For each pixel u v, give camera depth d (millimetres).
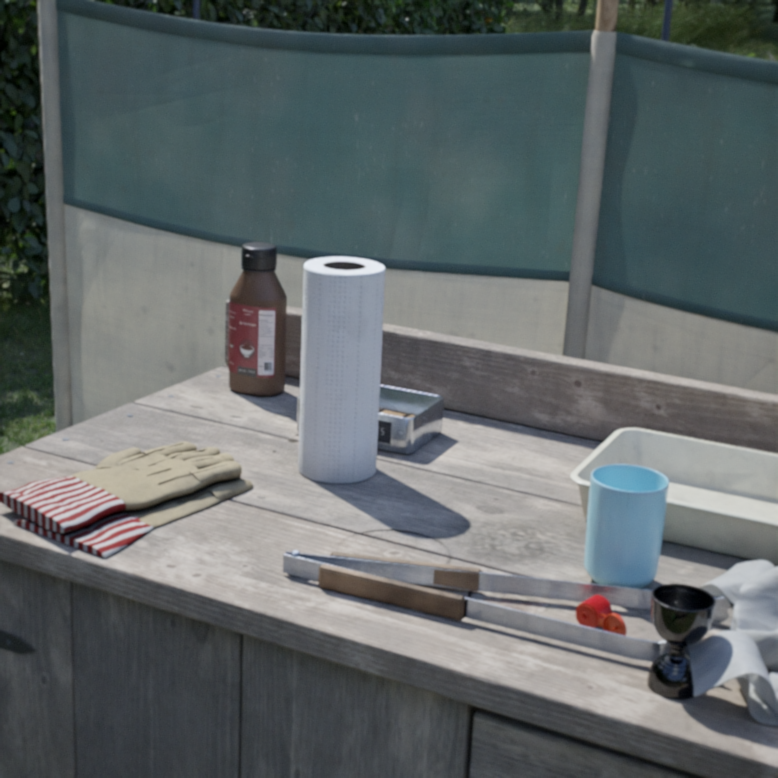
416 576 1245
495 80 1917
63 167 2325
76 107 2266
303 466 1493
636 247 1875
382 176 2008
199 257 2190
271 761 1255
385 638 1154
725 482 1505
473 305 2000
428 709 1157
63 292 2387
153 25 2152
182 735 1299
